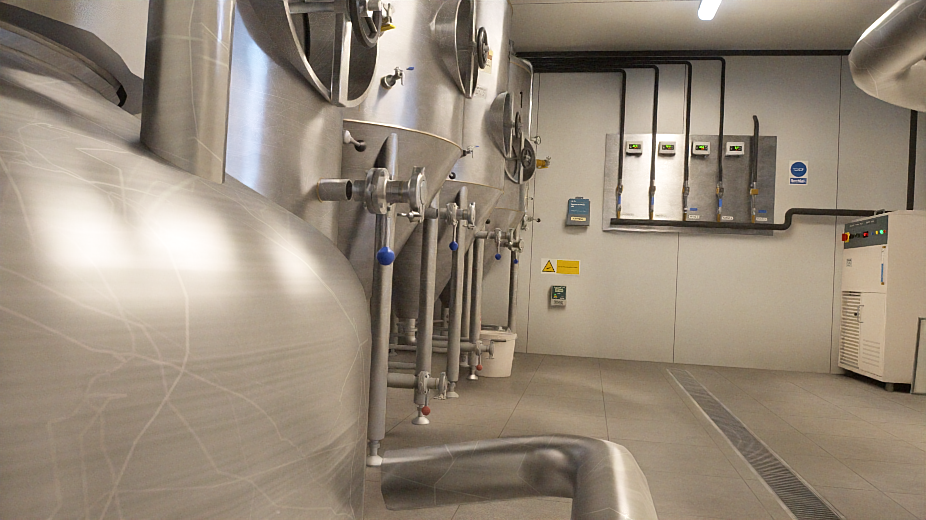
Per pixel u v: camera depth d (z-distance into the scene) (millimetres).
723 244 5030
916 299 4053
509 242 3504
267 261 98
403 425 2608
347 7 1154
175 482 75
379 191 1119
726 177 5031
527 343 5281
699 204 5062
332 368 108
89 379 66
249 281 91
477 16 3265
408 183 1127
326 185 1151
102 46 126
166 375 74
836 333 4866
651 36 4790
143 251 77
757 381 4281
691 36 4746
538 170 5302
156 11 109
